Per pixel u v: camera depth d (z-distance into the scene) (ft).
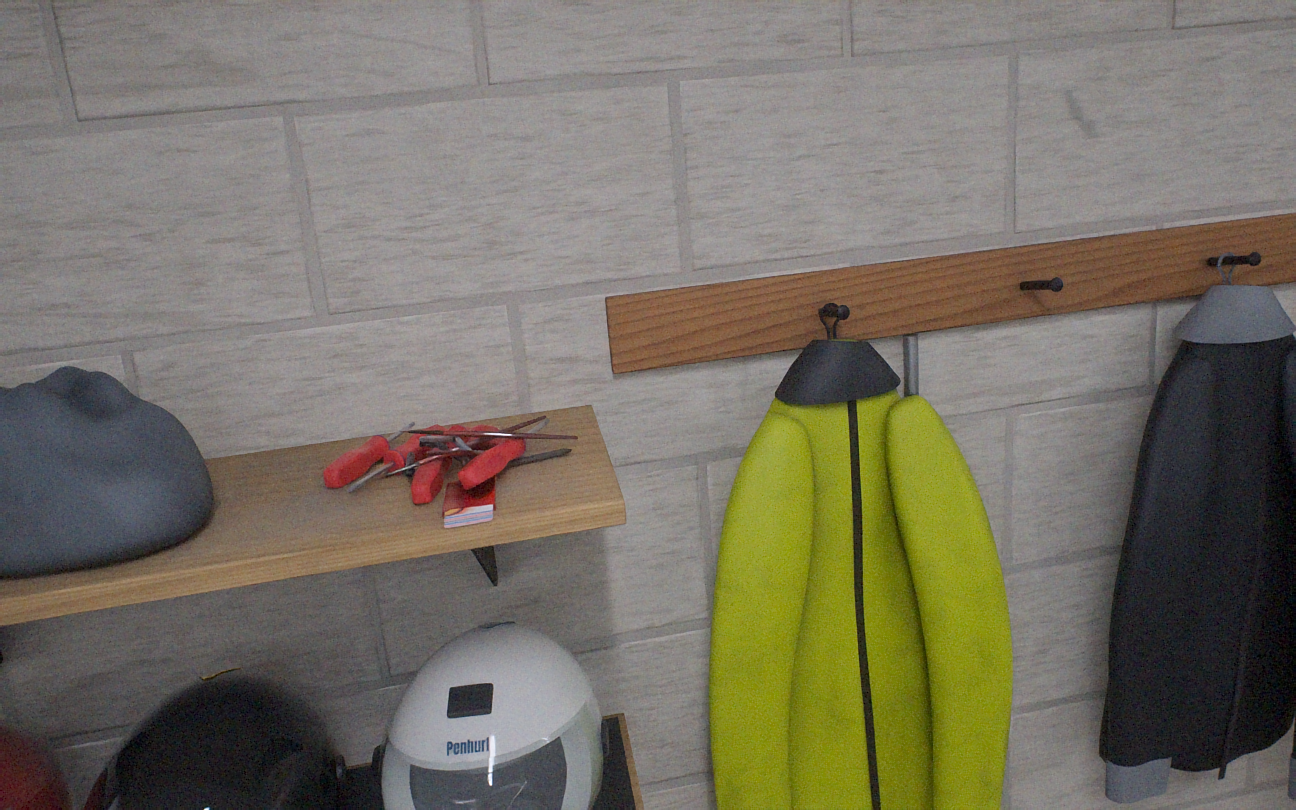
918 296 3.794
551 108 3.421
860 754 3.921
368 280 3.443
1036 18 3.679
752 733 3.600
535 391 3.659
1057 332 4.024
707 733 4.169
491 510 2.608
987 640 3.667
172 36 3.137
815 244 3.729
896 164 3.715
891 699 3.912
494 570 3.639
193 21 3.138
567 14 3.354
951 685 3.683
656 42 3.434
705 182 3.589
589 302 3.617
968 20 3.630
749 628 3.490
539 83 3.397
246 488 3.073
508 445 2.927
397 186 3.385
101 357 3.339
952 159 3.754
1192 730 4.258
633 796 3.498
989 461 4.114
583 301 3.611
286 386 3.477
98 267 3.264
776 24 3.500
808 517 3.516
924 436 3.562
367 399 3.545
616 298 3.567
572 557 3.852
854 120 3.641
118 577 2.443
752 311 3.678
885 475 3.659
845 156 3.668
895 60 3.620
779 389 3.594
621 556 3.892
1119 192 3.922
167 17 3.121
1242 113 3.944
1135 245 3.922
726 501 3.920
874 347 3.882
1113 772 4.083
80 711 3.619
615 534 3.864
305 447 3.489
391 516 2.685
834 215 3.716
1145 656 3.904
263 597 3.648
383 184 3.374
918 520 3.570
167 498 2.543
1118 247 3.910
